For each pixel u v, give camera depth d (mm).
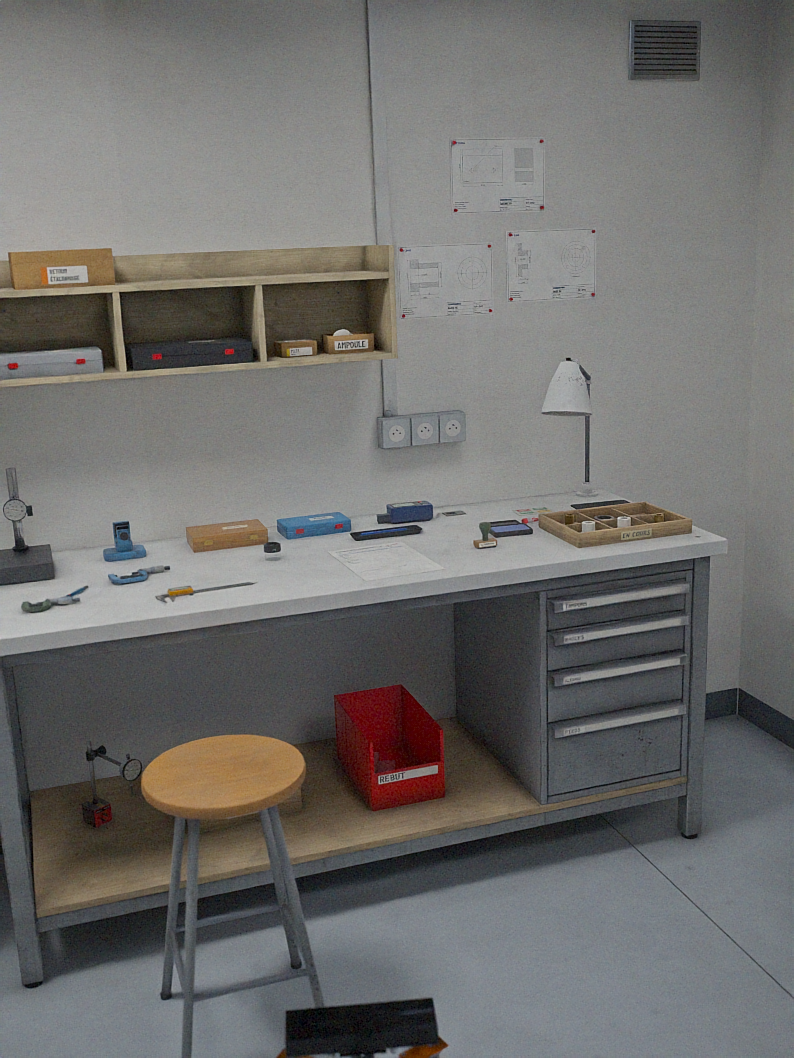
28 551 2947
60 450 3067
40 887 2723
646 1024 2467
